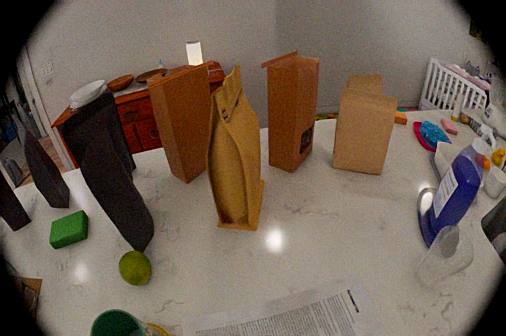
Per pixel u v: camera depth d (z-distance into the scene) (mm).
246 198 389
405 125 723
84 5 1067
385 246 387
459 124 759
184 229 441
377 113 456
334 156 539
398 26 2096
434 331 241
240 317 312
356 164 527
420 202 453
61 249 384
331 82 2466
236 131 321
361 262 369
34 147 348
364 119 469
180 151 479
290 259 387
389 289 322
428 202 453
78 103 1338
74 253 381
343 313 304
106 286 336
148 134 1498
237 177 354
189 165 517
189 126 471
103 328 214
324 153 605
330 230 427
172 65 1662
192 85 433
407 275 334
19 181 1981
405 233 402
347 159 527
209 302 331
